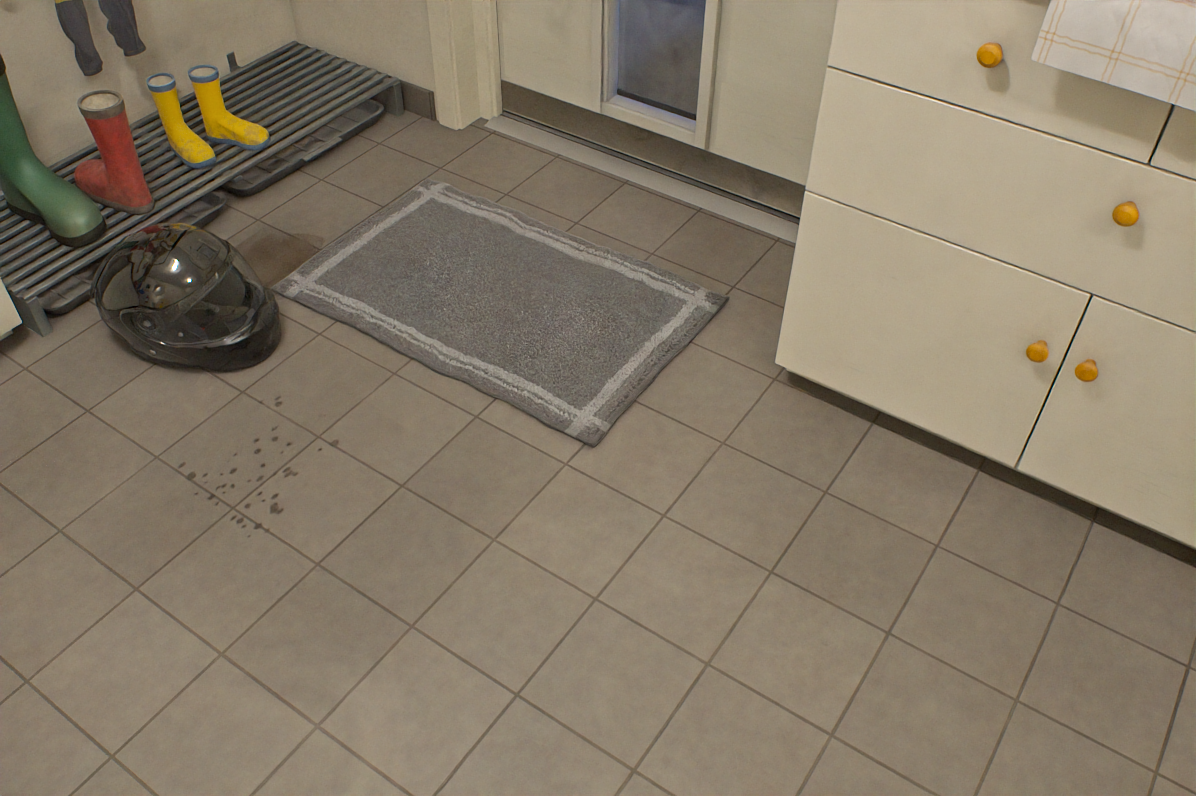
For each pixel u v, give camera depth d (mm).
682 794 1355
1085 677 1479
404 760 1387
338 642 1519
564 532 1669
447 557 1632
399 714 1436
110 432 1823
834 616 1555
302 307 2075
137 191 2098
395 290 2101
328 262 2160
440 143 2530
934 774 1374
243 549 1640
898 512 1701
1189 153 1231
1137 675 1481
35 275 1988
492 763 1385
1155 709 1441
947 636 1530
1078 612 1560
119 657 1496
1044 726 1424
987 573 1612
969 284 1523
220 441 1809
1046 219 1391
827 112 1492
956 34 1314
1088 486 1610
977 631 1536
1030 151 1348
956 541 1658
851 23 1389
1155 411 1464
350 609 1560
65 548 1638
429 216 2292
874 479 1753
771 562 1627
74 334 2014
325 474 1755
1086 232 1369
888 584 1597
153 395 1891
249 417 1852
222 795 1348
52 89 2223
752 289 2122
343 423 1842
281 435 1820
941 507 1709
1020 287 1476
